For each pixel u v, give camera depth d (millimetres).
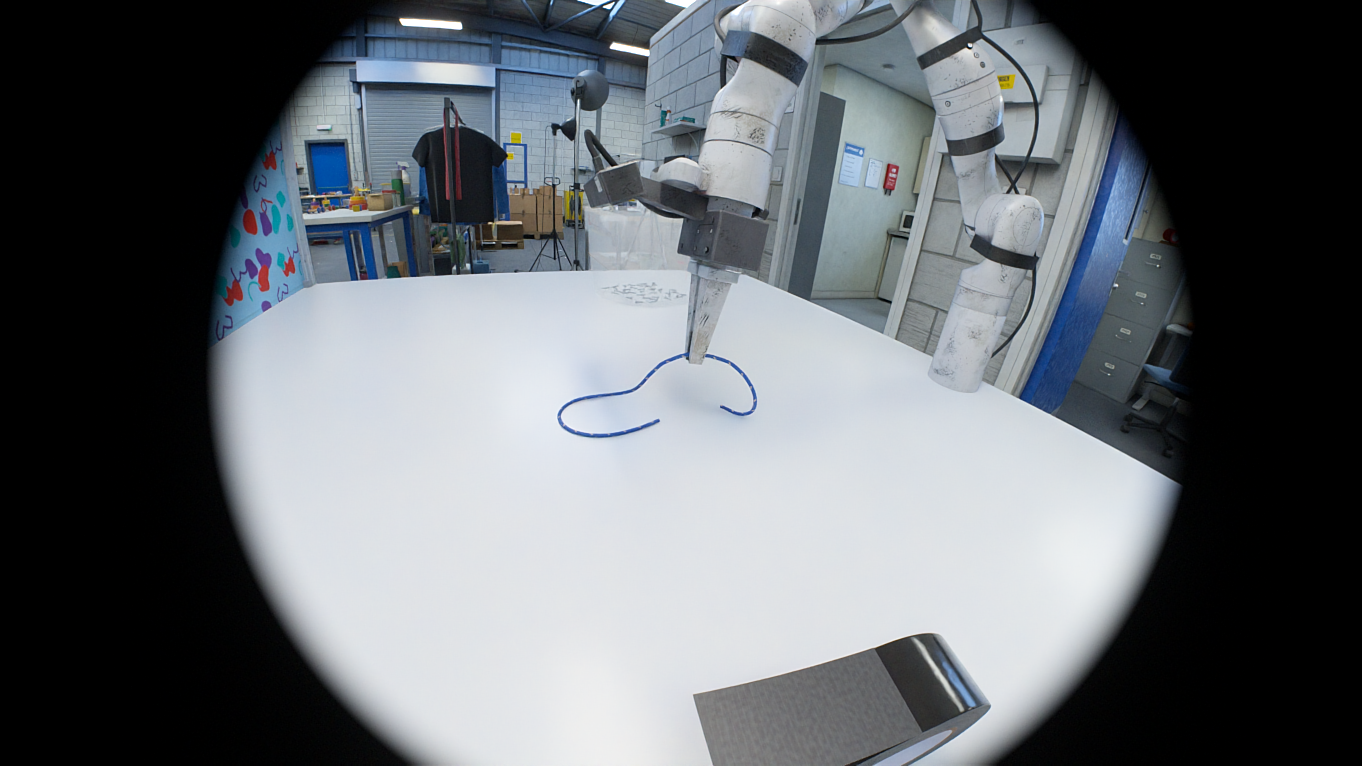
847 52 3041
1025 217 486
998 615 241
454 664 185
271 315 626
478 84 7899
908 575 276
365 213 1673
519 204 6614
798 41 295
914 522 331
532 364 550
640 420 447
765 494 353
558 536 284
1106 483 396
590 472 356
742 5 302
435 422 394
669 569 269
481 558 255
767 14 278
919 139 4200
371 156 7729
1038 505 357
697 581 262
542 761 151
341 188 7822
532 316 743
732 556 286
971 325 573
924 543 307
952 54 411
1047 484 391
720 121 328
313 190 7426
